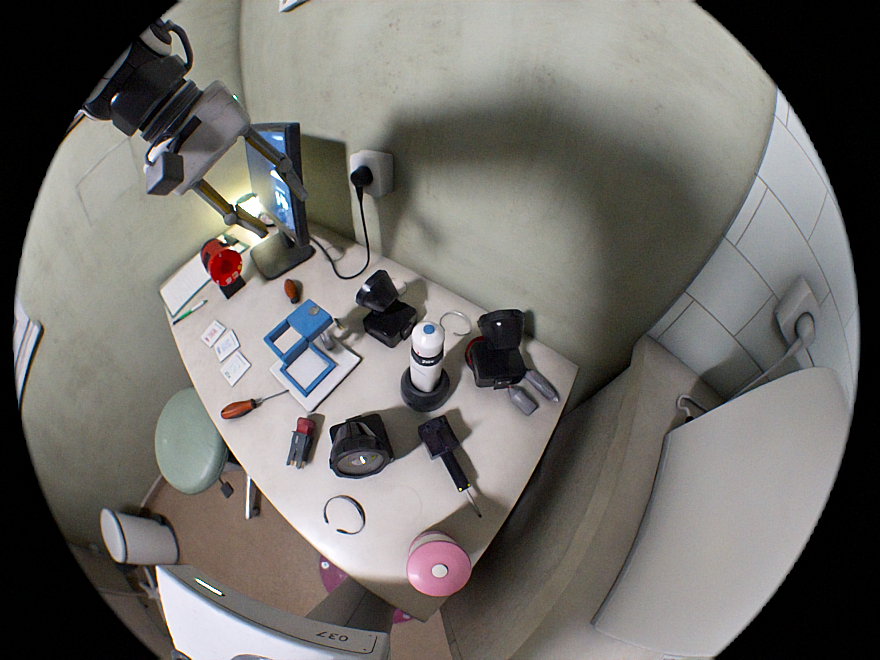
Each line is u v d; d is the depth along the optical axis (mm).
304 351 438
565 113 206
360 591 386
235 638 74
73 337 212
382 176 402
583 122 202
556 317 436
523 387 442
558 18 105
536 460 369
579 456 372
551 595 151
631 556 149
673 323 279
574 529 238
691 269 224
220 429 346
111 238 286
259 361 431
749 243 133
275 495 305
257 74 339
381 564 269
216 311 490
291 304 513
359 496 325
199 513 711
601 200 259
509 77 204
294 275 563
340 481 334
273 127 311
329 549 272
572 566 165
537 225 344
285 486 316
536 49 156
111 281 339
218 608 96
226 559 621
